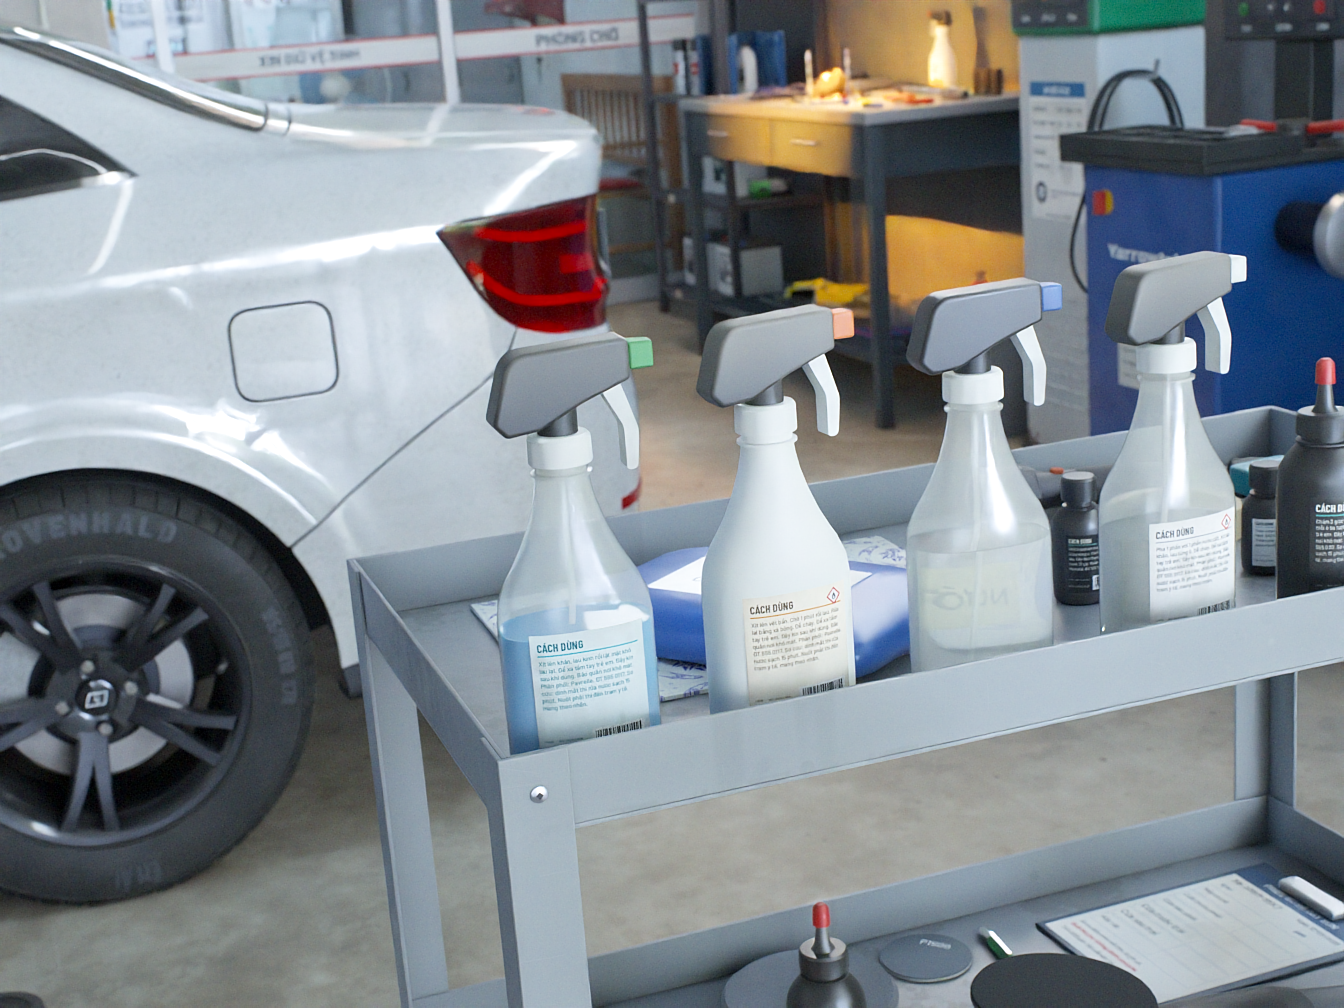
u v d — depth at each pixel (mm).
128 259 2627
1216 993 1460
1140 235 3847
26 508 2648
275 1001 2489
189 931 2703
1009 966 1299
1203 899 1604
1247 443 1610
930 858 2751
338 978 2536
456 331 2828
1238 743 1681
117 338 2638
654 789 1013
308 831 3008
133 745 2857
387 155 2814
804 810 2944
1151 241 3814
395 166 2797
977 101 5285
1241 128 3695
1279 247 3662
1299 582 1189
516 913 997
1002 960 1308
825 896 2660
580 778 996
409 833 1428
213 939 2673
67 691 2752
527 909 999
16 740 2718
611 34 7862
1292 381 3742
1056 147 4697
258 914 2738
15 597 2678
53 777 3313
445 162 2827
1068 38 4575
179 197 2678
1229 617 1118
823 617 1058
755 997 1462
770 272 7174
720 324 1034
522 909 998
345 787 3170
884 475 1497
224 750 2823
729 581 1043
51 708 2747
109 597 2796
